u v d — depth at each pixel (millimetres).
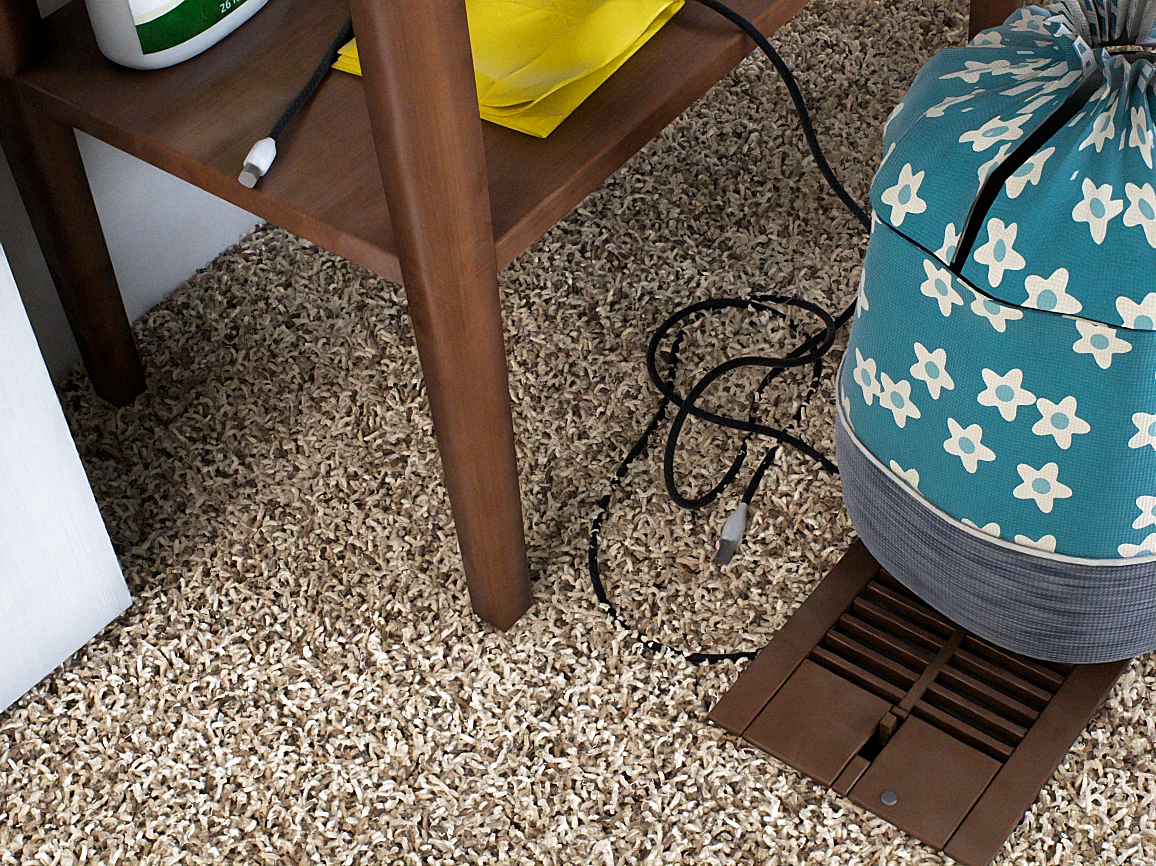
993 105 758
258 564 957
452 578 937
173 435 1020
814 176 1144
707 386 1020
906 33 1232
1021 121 749
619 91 836
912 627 888
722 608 916
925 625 899
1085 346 741
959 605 859
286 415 1030
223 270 1125
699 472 977
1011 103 755
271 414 1029
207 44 880
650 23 858
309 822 843
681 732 860
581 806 839
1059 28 734
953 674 867
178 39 866
